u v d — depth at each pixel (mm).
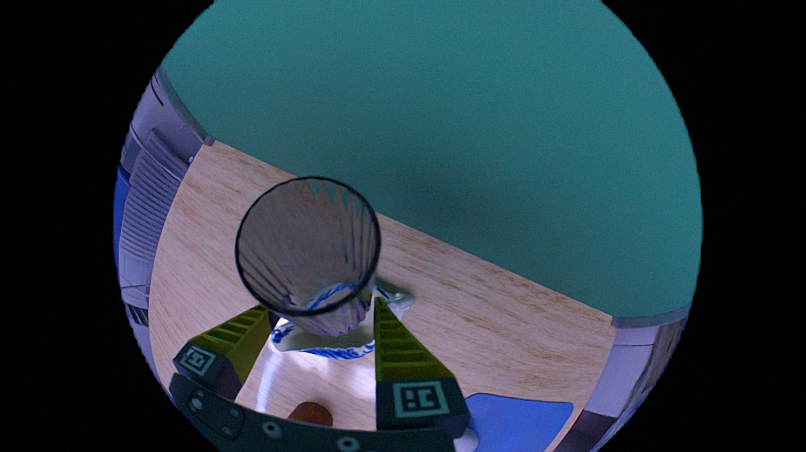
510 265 332
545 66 73
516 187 164
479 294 348
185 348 66
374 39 95
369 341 302
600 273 215
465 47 83
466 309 341
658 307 196
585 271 231
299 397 283
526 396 305
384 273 347
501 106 107
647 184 85
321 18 86
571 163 115
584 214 147
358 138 194
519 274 354
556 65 69
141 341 418
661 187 76
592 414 752
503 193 179
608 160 95
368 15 81
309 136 224
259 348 109
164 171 802
